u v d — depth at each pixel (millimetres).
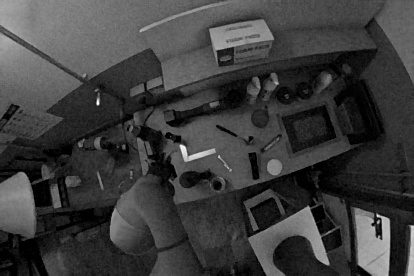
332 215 1196
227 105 769
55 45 284
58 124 669
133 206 258
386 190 555
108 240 1670
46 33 234
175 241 248
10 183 293
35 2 147
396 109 473
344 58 727
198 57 518
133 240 250
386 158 590
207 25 424
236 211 1584
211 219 1597
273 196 1427
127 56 473
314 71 807
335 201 1130
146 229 262
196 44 497
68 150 934
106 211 1735
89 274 1607
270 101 808
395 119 492
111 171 870
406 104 409
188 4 355
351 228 904
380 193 650
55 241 1758
